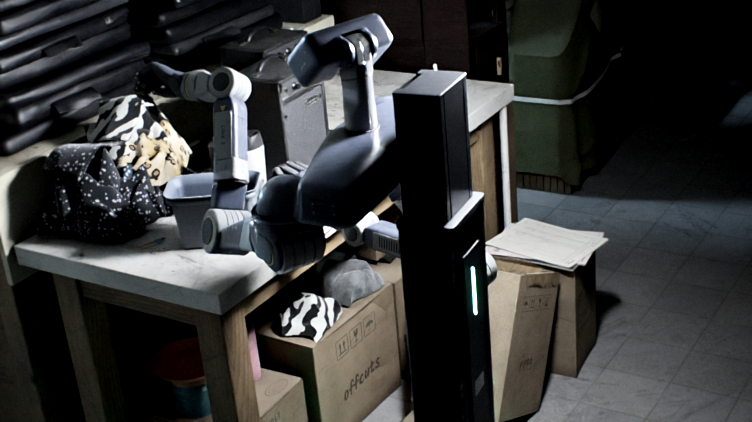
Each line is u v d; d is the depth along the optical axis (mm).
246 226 2181
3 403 3295
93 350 2858
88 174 2691
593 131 4645
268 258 2056
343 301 3274
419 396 2283
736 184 4647
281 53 3116
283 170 2693
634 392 3396
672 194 4613
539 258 3387
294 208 2001
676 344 3611
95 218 2695
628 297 3902
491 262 2436
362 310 3284
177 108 3198
